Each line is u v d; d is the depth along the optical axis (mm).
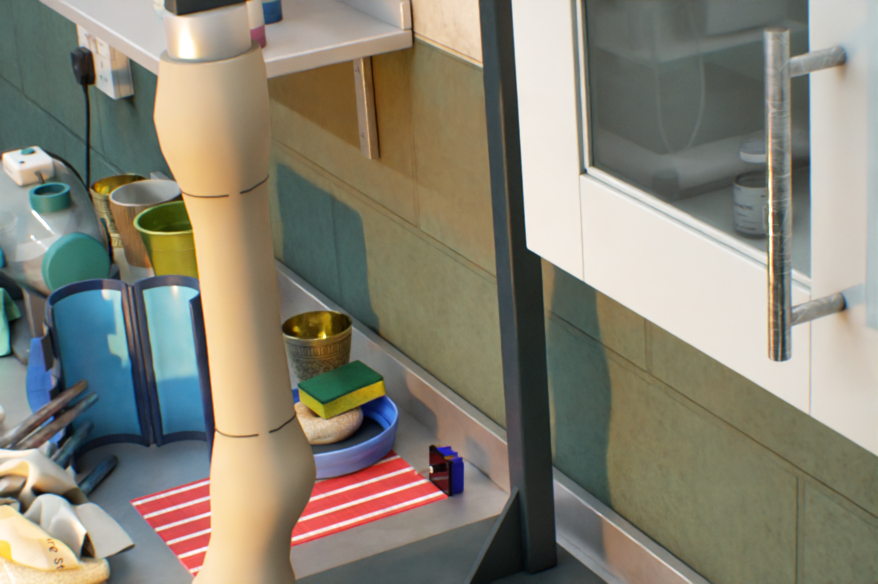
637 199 1167
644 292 1178
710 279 1109
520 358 1846
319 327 2367
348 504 2107
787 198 958
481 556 1918
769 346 992
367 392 2241
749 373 1097
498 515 2049
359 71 2189
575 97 1195
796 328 1045
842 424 1028
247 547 1757
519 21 1232
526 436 1878
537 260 1820
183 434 2271
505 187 1782
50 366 2136
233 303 1682
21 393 2421
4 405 2393
